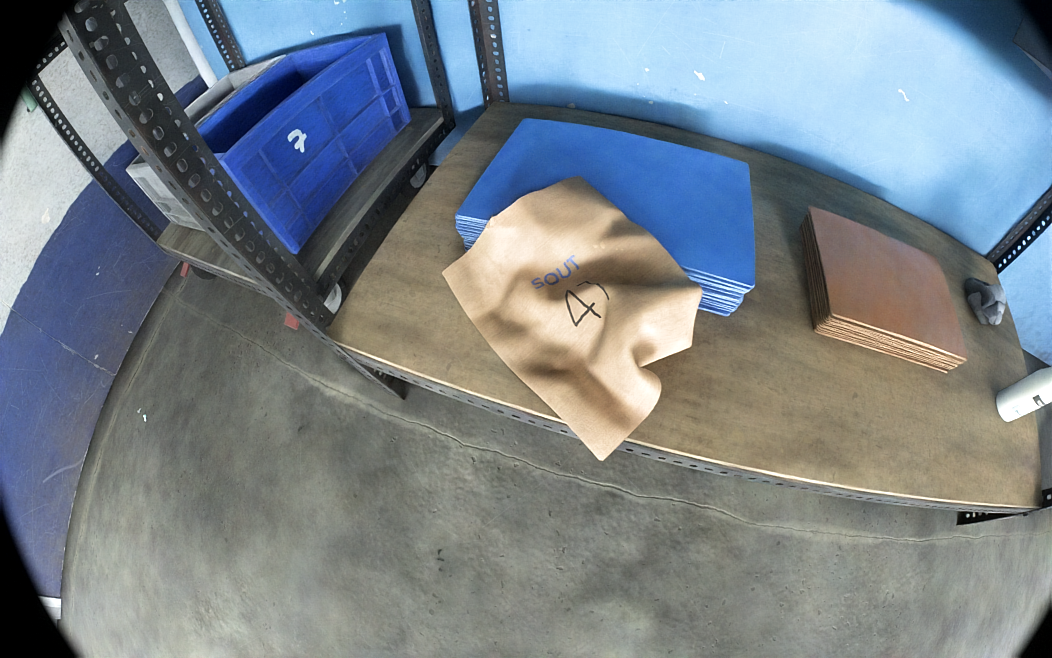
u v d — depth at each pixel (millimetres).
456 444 573
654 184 441
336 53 544
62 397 434
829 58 384
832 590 403
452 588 460
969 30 188
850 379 367
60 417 422
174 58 544
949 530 395
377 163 633
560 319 391
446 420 593
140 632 306
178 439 563
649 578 459
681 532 489
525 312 416
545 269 423
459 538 499
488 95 664
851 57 361
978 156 334
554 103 666
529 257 428
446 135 744
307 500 521
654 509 510
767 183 540
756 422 354
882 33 297
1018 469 250
